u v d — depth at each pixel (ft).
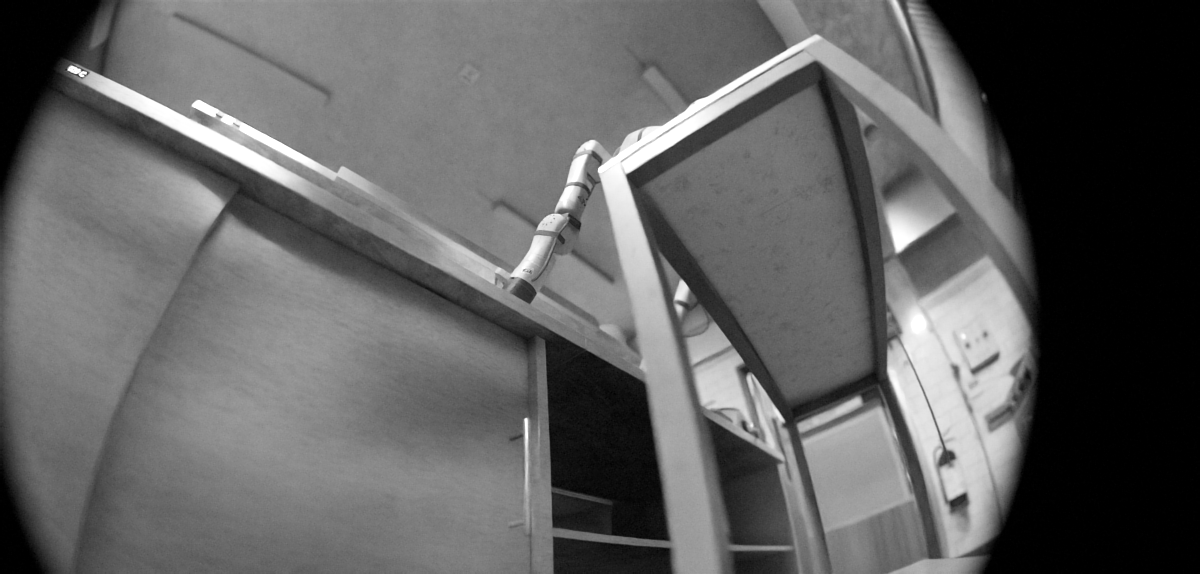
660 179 1.917
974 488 4.638
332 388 1.672
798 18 3.722
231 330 1.471
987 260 5.555
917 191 6.297
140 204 1.310
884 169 6.538
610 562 3.149
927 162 0.827
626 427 3.807
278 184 1.738
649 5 6.025
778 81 1.349
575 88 7.472
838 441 15.894
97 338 1.030
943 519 4.990
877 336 2.733
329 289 1.880
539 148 8.590
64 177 1.057
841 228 2.057
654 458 4.520
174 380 1.234
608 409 3.500
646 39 6.564
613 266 11.389
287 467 1.396
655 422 1.161
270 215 1.821
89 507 0.837
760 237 2.170
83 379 0.947
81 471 0.834
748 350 2.884
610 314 13.053
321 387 1.640
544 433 2.292
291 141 8.213
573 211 3.398
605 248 10.869
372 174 9.057
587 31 6.533
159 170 1.420
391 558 1.486
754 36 6.182
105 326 1.066
